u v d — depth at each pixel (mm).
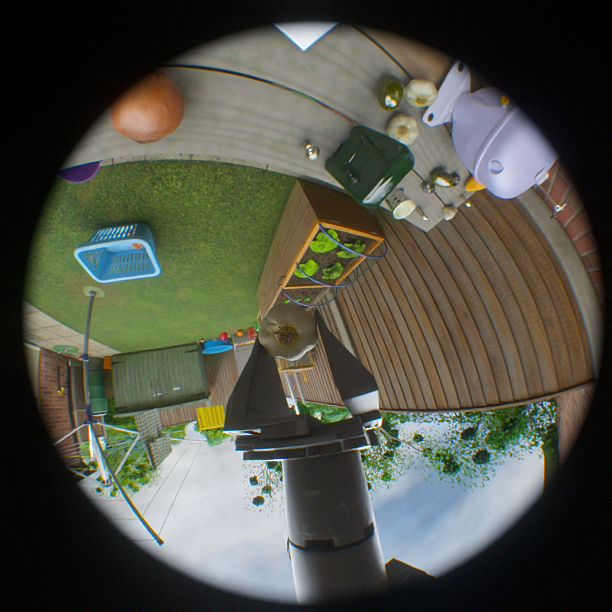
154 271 913
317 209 840
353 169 172
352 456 83
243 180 822
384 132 173
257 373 114
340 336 1829
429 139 181
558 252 289
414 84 83
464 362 797
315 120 147
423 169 248
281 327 120
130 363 2338
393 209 249
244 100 101
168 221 838
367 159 155
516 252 491
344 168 183
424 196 327
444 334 901
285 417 81
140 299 1362
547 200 255
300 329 121
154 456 678
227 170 725
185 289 1573
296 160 200
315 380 2471
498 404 592
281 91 102
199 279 1526
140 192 569
